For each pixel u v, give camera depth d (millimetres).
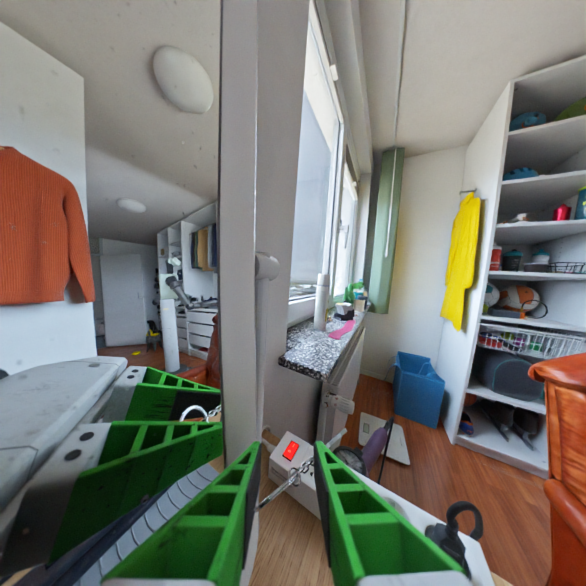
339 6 599
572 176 783
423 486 828
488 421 1178
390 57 860
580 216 819
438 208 1491
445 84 957
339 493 61
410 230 1613
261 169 279
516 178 918
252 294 108
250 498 66
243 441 104
